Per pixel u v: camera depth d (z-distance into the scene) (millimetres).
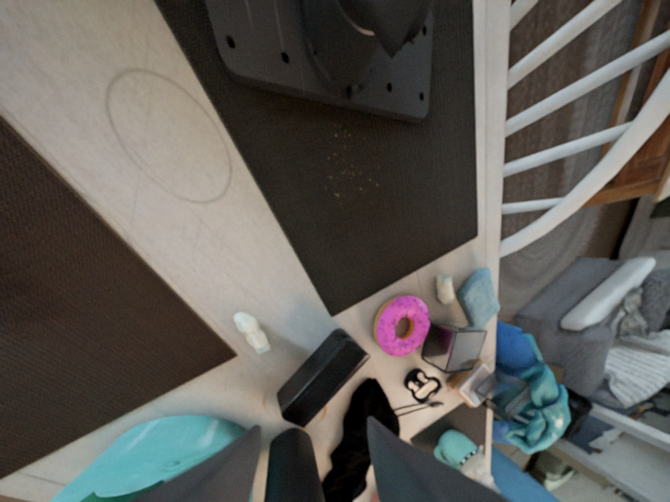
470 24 200
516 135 964
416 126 220
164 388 235
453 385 447
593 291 1372
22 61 124
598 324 1427
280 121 178
